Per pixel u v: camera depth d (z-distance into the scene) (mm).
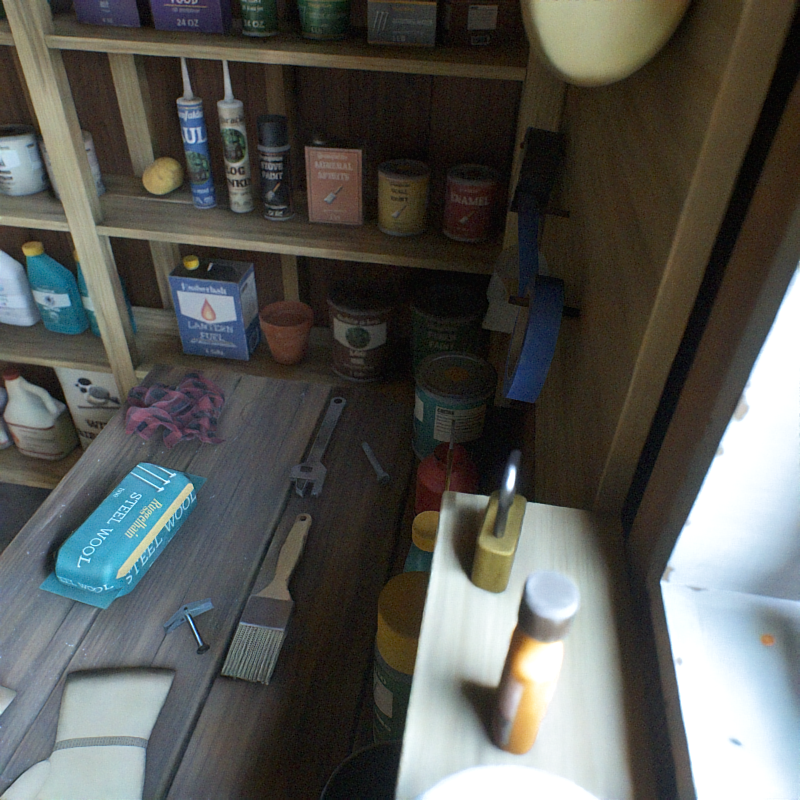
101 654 671
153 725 606
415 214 1348
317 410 990
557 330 532
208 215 1426
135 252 1873
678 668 277
